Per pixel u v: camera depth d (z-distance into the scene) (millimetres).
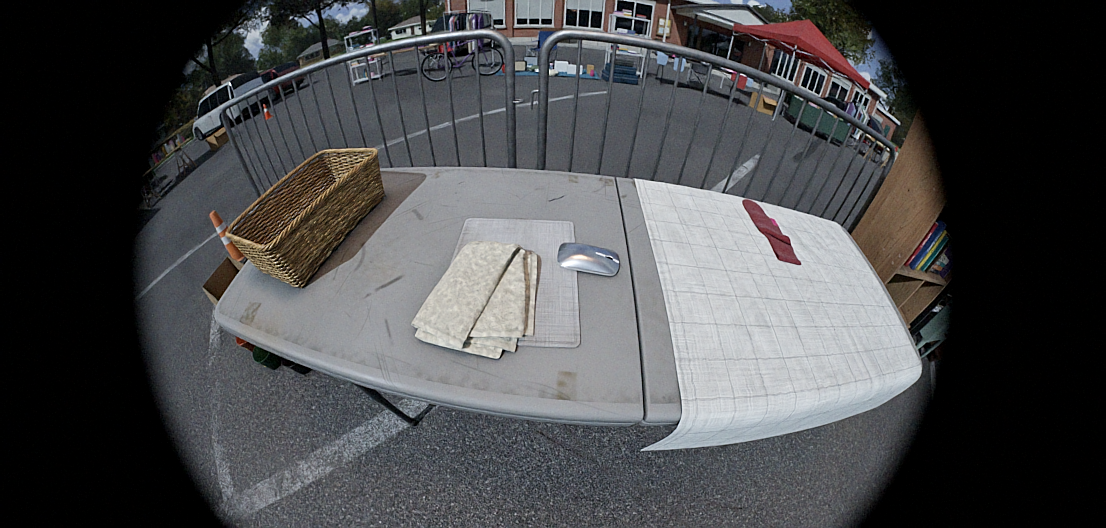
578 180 717
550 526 725
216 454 624
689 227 602
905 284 622
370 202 605
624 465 872
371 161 559
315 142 3042
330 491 705
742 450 859
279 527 530
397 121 3257
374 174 587
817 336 400
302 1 12039
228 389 866
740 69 740
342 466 786
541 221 591
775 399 327
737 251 555
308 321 406
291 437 811
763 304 456
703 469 831
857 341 380
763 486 736
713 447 886
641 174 2272
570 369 381
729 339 408
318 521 607
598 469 866
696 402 338
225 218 1906
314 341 382
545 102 958
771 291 478
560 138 2720
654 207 647
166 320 1019
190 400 740
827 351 375
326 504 665
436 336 389
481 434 947
